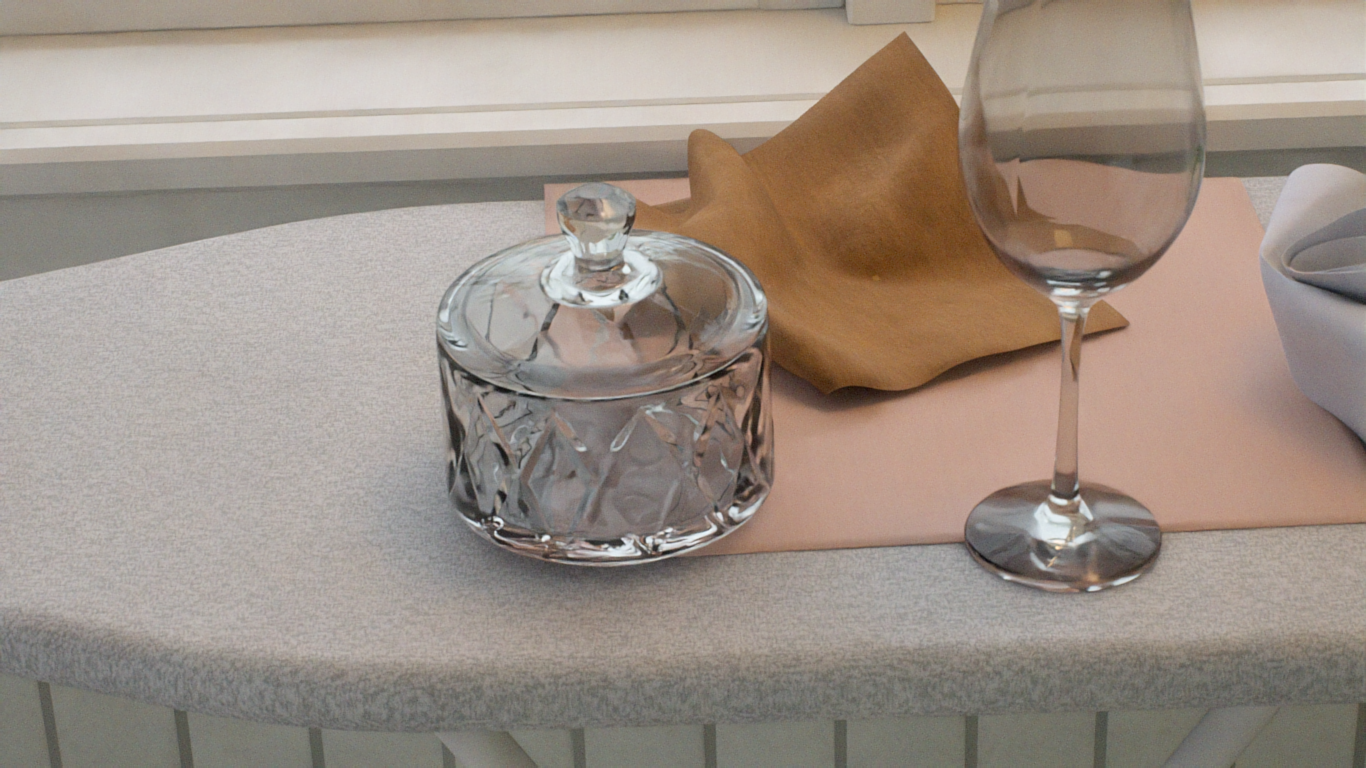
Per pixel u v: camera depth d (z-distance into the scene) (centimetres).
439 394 125.0
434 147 140.8
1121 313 129.1
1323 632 109.6
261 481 119.8
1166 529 115.2
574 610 111.8
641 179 143.5
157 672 111.0
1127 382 124.3
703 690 109.4
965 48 146.9
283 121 142.4
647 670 109.2
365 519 117.3
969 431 121.5
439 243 136.0
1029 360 126.0
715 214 128.7
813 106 137.4
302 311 131.1
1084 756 161.6
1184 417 121.9
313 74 146.6
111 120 143.2
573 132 140.9
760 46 147.7
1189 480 118.0
